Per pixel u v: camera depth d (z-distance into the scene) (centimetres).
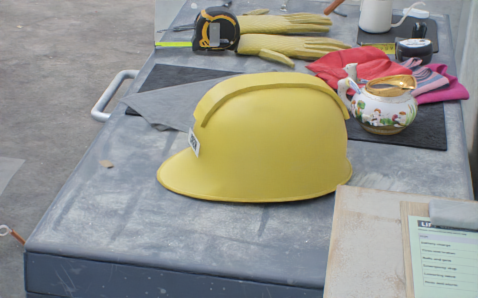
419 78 189.7
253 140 144.0
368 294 85.8
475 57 256.3
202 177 148.4
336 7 221.8
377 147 167.2
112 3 462.3
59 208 142.8
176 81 187.3
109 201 145.4
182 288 132.7
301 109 145.7
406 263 90.2
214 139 146.3
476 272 89.3
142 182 151.3
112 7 457.1
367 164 161.2
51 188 299.3
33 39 413.5
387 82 173.7
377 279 88.1
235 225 141.3
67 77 378.5
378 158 163.5
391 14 218.2
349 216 98.0
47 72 381.8
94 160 157.0
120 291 134.4
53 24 431.6
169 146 163.1
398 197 102.1
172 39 209.2
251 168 144.9
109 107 355.5
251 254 134.6
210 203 146.7
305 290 130.1
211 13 198.1
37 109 350.4
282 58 197.3
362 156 163.8
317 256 135.1
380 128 168.7
